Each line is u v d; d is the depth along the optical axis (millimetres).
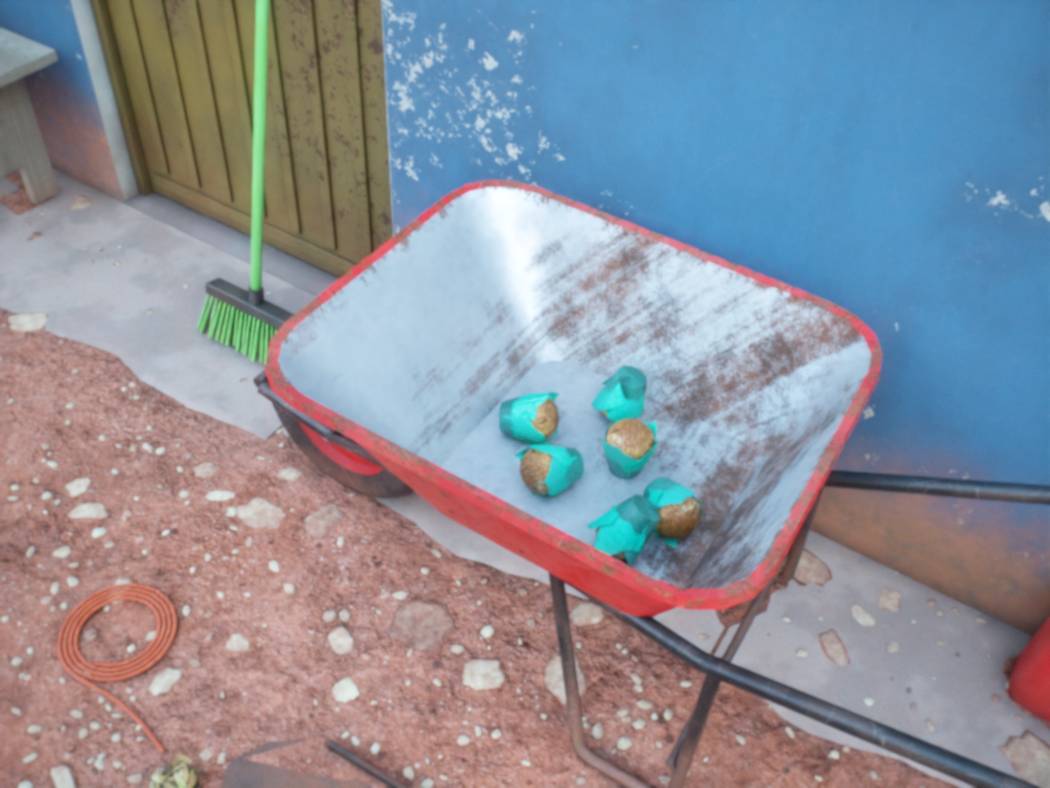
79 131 2506
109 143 2474
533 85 1670
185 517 1889
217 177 2430
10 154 2435
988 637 1798
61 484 1926
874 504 1821
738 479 1557
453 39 1703
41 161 2522
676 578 1417
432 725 1622
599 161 1692
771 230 1591
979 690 1720
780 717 1670
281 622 1738
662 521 1423
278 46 2046
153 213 2564
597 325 1684
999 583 1771
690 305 1596
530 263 1699
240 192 2416
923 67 1312
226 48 2134
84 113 2445
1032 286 1413
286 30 2006
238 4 2035
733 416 1614
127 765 1545
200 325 2237
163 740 1575
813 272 1596
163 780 1506
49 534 1847
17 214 2531
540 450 1466
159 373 2153
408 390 1520
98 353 2192
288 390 1304
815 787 1581
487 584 1824
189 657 1684
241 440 2039
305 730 1602
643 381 1575
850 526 1886
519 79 1678
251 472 1976
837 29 1343
